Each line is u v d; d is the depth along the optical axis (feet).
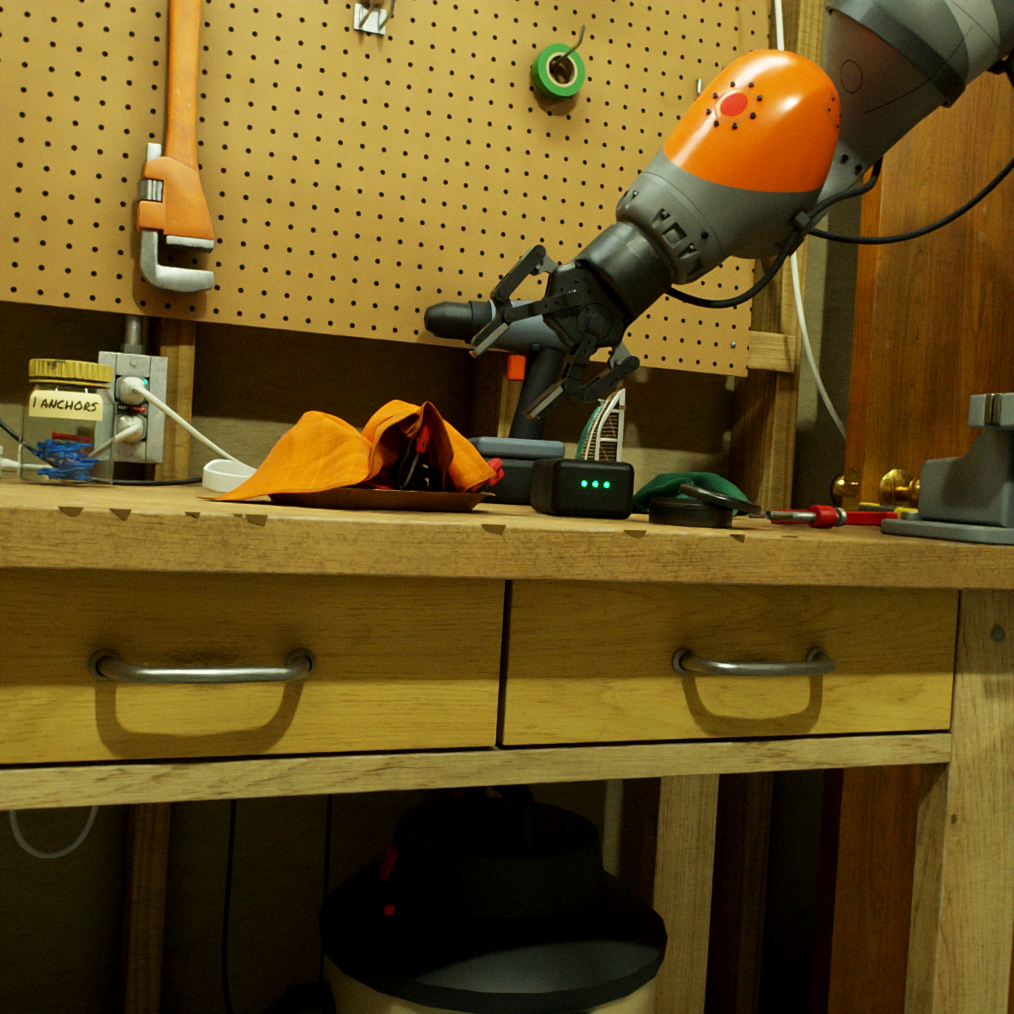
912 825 5.056
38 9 3.889
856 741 3.247
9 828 4.398
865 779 4.908
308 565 2.439
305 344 4.744
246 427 4.668
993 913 3.468
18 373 4.341
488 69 4.500
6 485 3.191
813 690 3.184
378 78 4.337
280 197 4.219
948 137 4.958
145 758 2.523
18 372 4.341
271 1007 3.506
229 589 2.573
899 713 3.301
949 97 3.244
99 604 2.471
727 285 4.949
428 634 2.755
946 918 3.400
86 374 3.388
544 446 4.328
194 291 4.004
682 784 4.934
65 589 2.444
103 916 4.542
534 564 2.635
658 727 3.004
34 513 2.232
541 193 4.607
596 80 4.676
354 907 3.588
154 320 4.433
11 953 4.420
